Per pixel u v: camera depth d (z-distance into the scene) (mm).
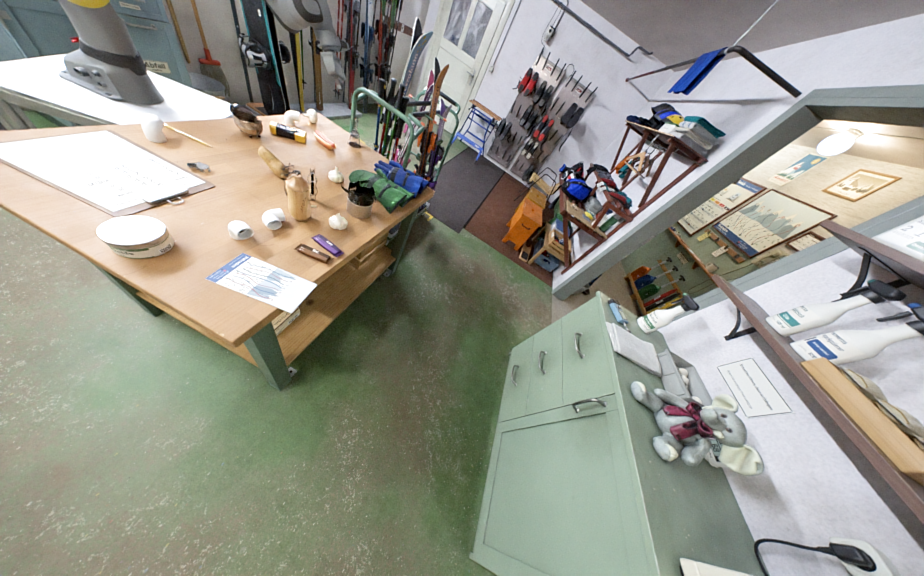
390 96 1172
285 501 854
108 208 535
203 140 785
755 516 659
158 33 1297
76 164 562
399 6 3091
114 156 614
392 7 2870
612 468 679
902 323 628
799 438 668
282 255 658
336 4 2390
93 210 523
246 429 921
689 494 635
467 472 1167
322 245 726
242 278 573
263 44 1820
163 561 684
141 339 944
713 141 1567
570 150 4050
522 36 3412
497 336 1821
